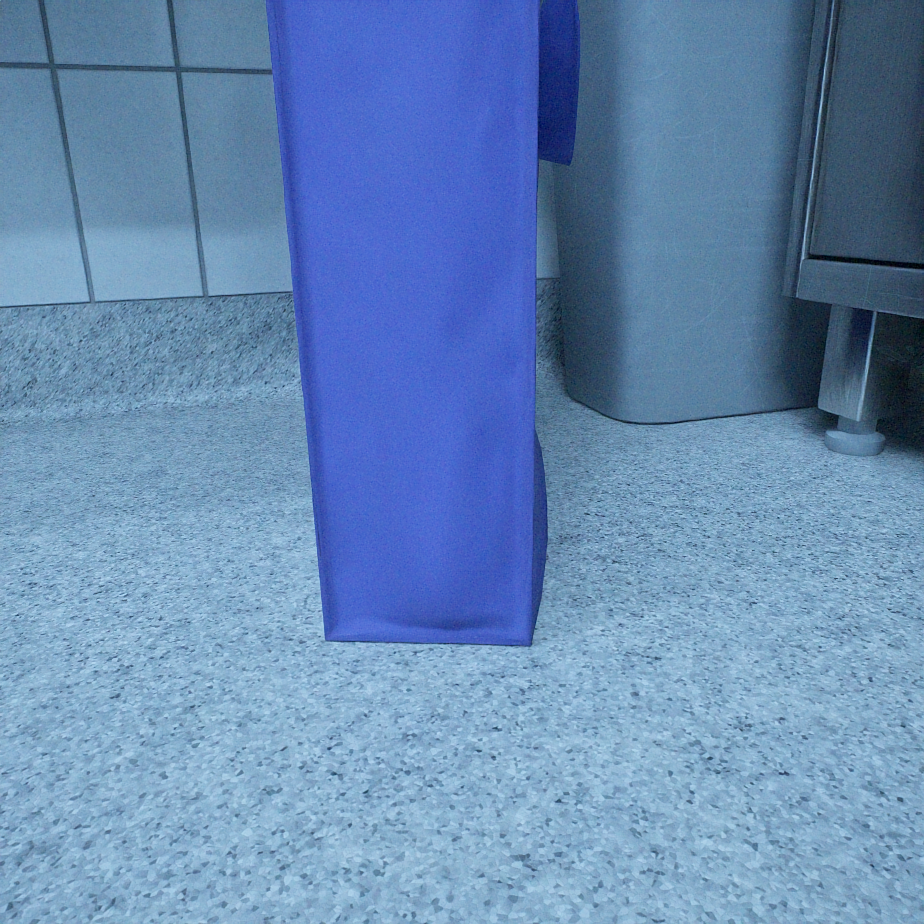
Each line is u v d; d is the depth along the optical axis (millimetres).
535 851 246
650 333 659
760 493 534
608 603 394
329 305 311
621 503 522
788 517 494
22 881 238
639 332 661
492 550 340
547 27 390
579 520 496
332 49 279
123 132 700
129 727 308
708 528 480
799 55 602
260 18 706
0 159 678
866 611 382
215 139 725
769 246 658
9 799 272
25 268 709
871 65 511
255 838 253
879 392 585
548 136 443
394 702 320
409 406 318
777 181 637
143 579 429
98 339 748
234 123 726
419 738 298
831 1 531
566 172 707
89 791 275
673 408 690
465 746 293
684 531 477
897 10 487
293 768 284
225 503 535
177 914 226
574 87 407
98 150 699
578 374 761
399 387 316
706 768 280
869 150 520
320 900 230
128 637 372
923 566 427
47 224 704
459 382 313
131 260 734
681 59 575
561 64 398
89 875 240
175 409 776
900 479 555
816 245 575
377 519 339
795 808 261
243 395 801
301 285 311
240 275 769
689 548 454
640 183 613
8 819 263
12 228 697
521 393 320
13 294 713
